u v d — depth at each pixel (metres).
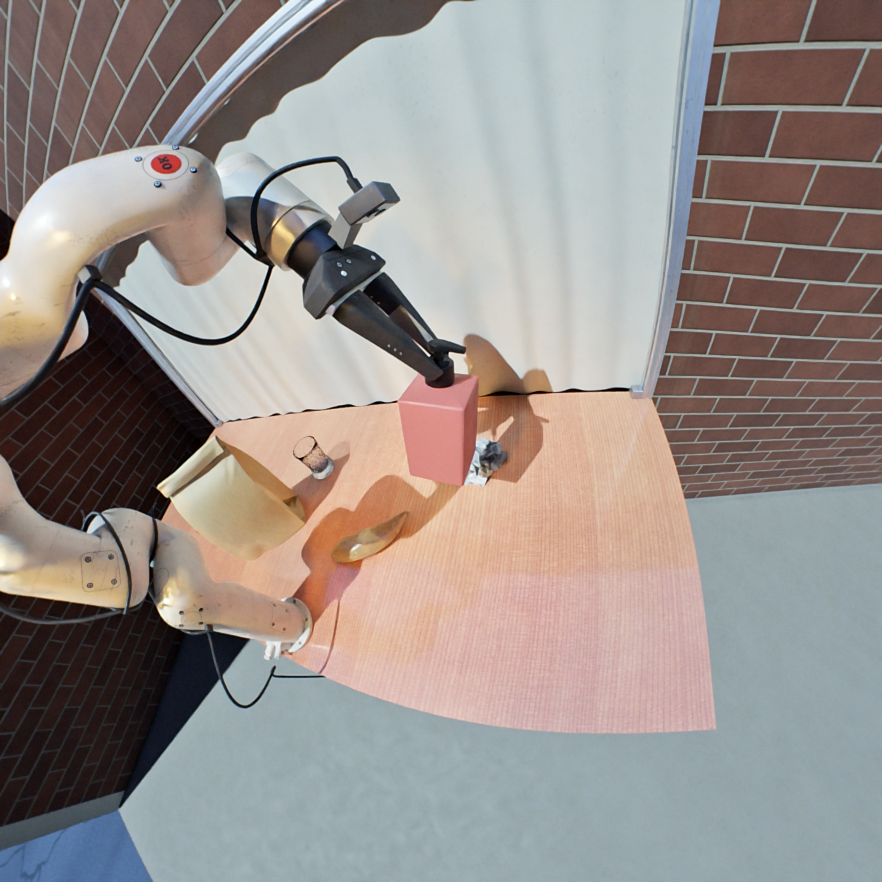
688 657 0.269
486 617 0.427
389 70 0.224
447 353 0.326
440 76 0.231
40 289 0.078
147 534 0.279
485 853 0.410
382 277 0.281
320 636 0.460
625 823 0.376
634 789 0.435
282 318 0.672
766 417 0.585
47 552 0.130
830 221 0.204
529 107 0.248
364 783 0.627
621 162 0.280
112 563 0.189
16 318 0.077
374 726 0.794
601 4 0.125
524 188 0.361
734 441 0.705
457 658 0.391
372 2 0.151
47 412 0.648
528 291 0.525
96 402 0.872
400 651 0.418
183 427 1.427
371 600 0.495
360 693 0.902
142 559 0.234
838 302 0.282
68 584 0.141
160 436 1.261
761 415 0.587
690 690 0.237
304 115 0.277
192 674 1.010
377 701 0.870
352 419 0.860
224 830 0.480
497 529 0.529
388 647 0.427
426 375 0.301
